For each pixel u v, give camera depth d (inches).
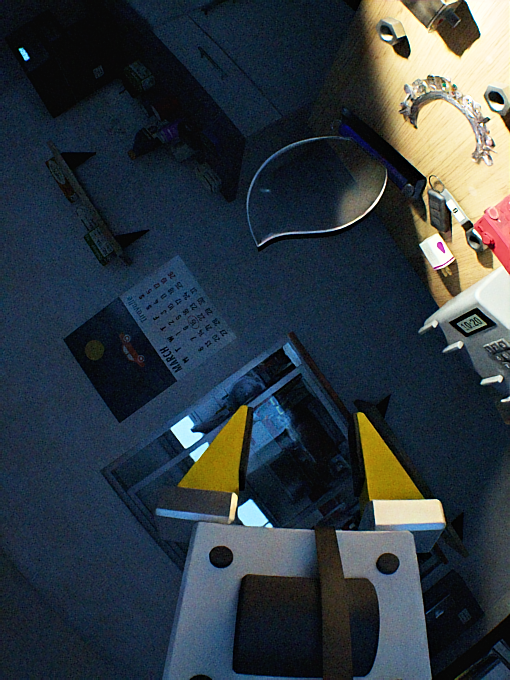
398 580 3.66
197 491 5.00
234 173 58.27
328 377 70.50
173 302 68.49
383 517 4.67
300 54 51.29
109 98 67.77
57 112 64.88
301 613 3.02
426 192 21.98
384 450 5.71
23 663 46.82
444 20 12.36
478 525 72.37
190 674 2.85
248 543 4.08
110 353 67.18
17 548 63.87
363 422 6.21
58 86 58.60
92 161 68.11
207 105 48.82
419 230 25.05
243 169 60.28
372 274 71.98
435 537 4.63
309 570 3.81
